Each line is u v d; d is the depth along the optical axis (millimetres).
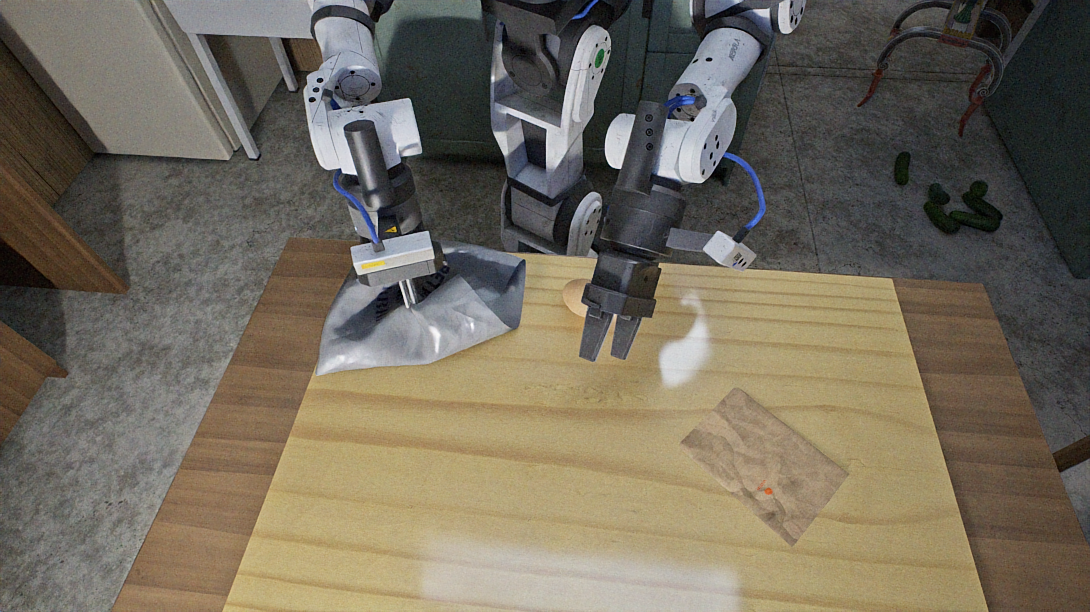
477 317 843
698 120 657
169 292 1919
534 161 1147
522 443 802
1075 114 1910
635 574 704
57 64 1946
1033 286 1867
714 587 695
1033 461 777
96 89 2013
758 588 693
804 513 740
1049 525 730
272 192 2179
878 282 948
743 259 650
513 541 729
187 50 1958
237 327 1834
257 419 833
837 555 712
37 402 1697
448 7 1698
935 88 2464
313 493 768
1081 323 1784
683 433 806
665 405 831
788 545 720
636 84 1829
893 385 842
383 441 808
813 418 815
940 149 2246
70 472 1574
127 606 697
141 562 726
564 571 708
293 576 710
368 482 775
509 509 751
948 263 1927
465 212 2101
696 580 699
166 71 1923
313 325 924
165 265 1985
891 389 838
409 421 824
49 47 1895
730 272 966
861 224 2032
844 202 2094
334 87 716
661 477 772
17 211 1619
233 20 1792
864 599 684
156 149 2213
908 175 2115
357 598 695
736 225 2041
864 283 948
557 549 722
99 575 1424
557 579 703
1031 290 1858
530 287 956
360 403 842
